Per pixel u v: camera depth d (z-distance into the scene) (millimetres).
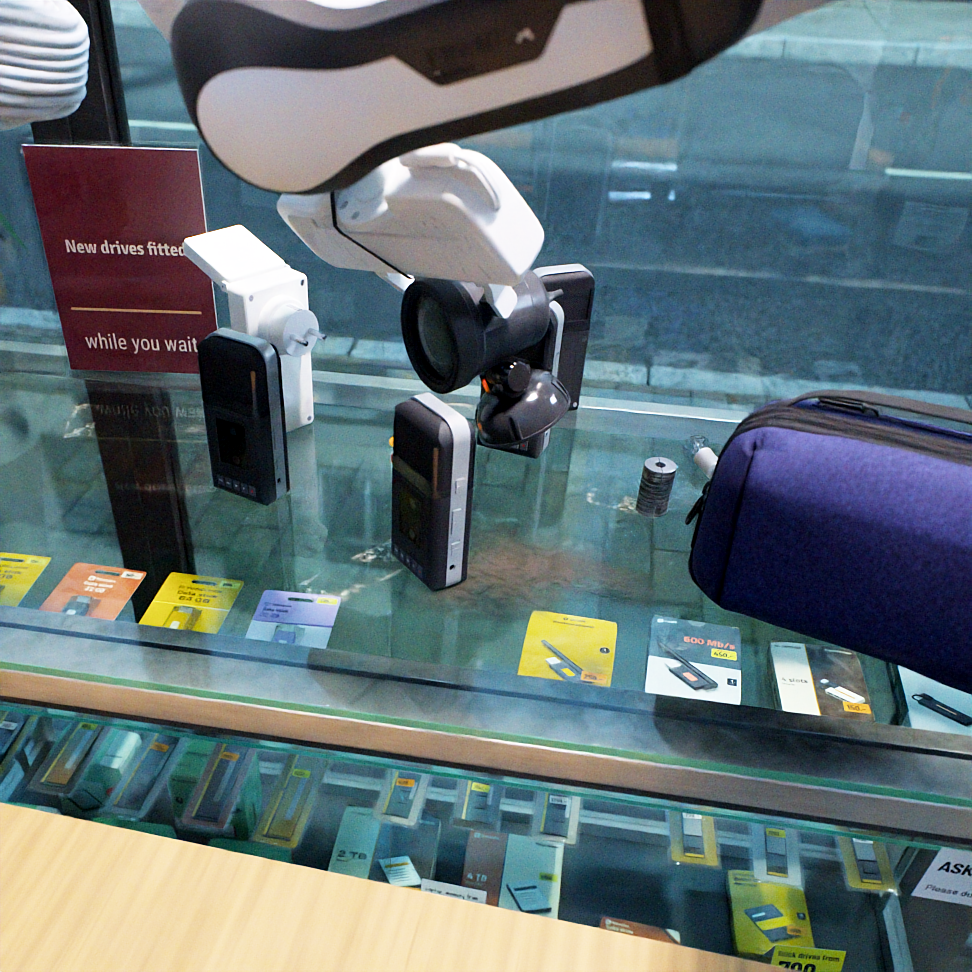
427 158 562
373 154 445
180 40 429
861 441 575
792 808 595
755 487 596
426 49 391
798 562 609
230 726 643
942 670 607
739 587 641
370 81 409
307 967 569
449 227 590
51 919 591
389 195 598
